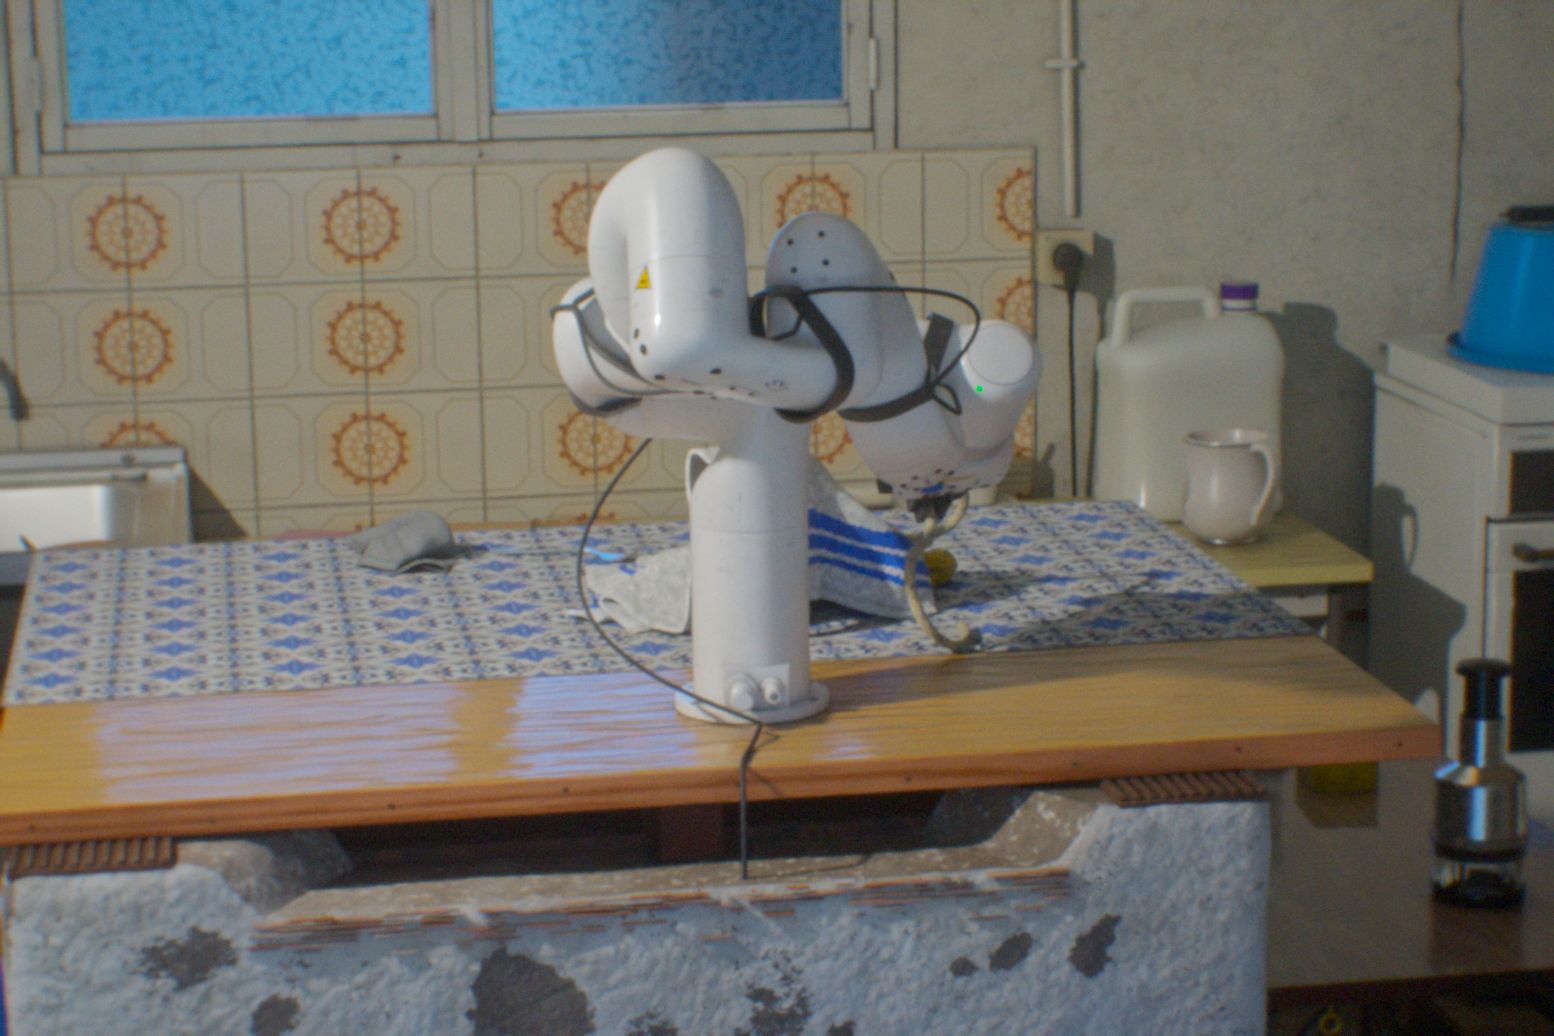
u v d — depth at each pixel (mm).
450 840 2654
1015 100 4669
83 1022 2487
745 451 2683
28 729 2731
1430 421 4593
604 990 2550
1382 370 4799
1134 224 4733
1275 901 3065
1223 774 2668
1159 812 2602
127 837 2525
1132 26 4677
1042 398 4759
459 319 4587
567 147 4571
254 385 4557
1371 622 4870
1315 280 4795
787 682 2722
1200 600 3122
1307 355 4815
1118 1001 2625
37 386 4509
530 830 2678
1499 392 4341
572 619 3081
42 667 2931
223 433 4563
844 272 2458
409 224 4550
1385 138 4771
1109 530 3435
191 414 4551
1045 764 2637
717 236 2405
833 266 2457
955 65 4646
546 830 2677
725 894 2557
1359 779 3404
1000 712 2743
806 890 2568
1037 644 2964
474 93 4533
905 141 4654
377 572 3287
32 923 2467
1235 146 4736
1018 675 2861
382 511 4621
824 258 2459
